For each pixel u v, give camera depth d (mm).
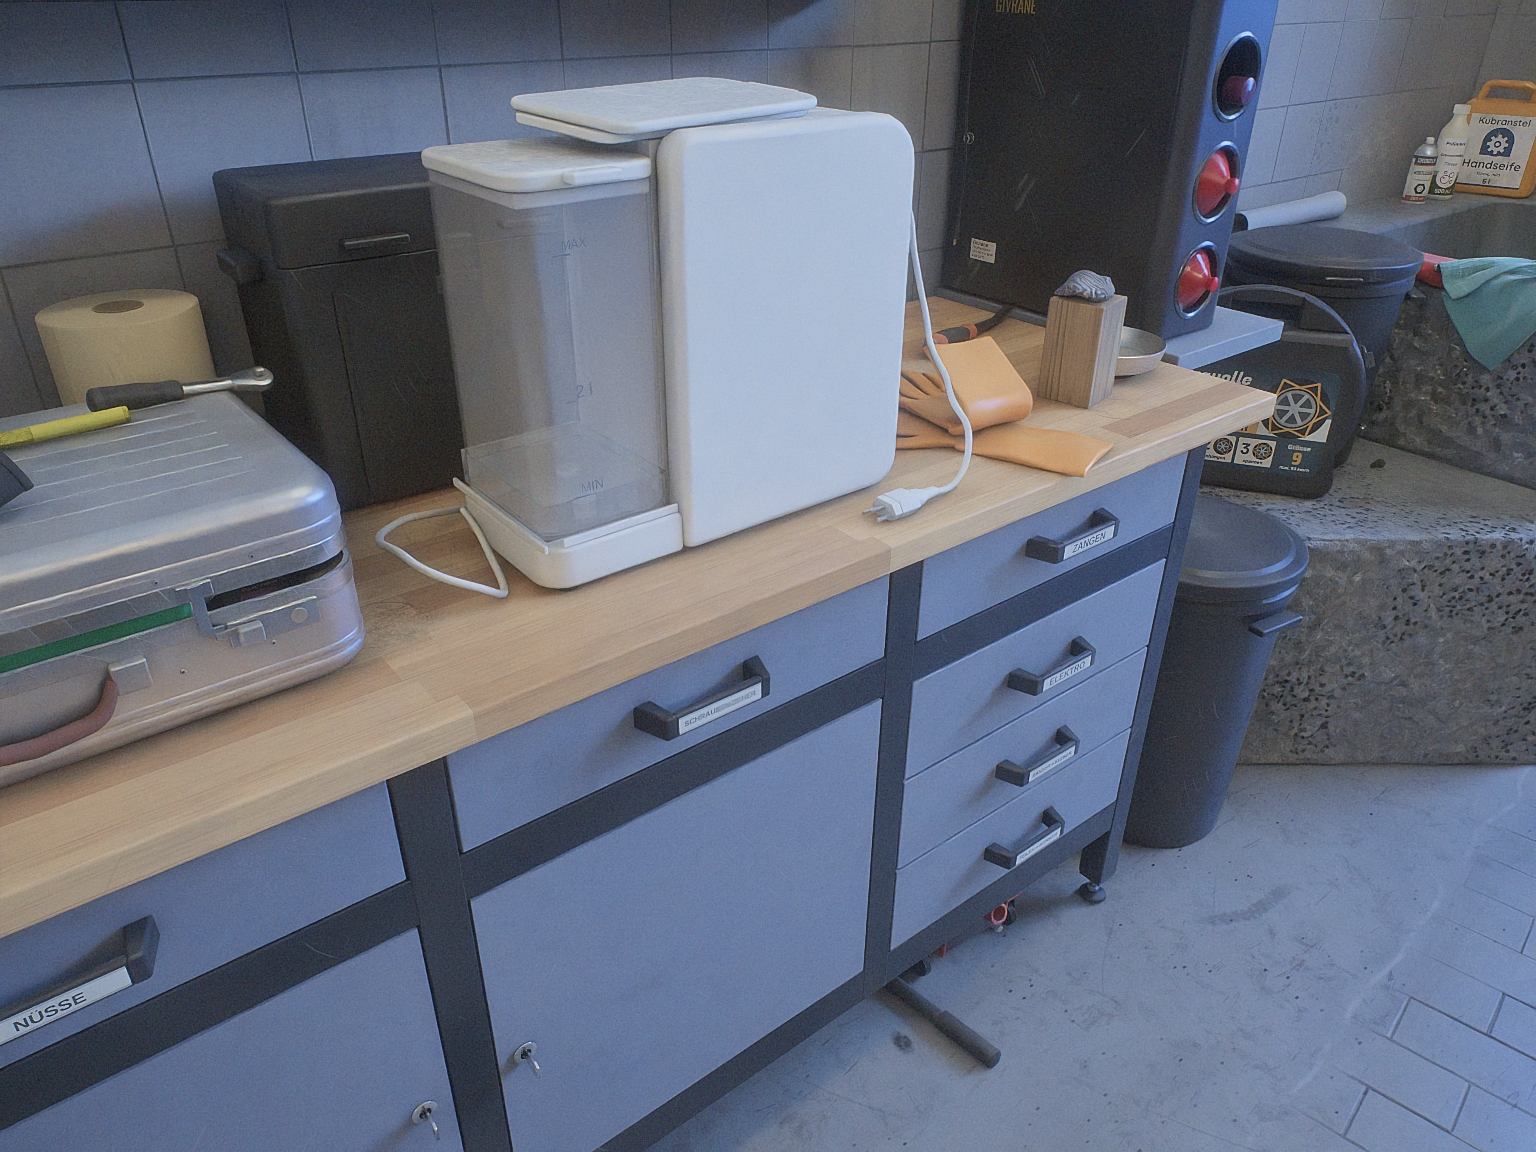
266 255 966
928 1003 1557
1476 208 2594
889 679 1153
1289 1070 1491
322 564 892
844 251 971
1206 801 1824
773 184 895
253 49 1079
